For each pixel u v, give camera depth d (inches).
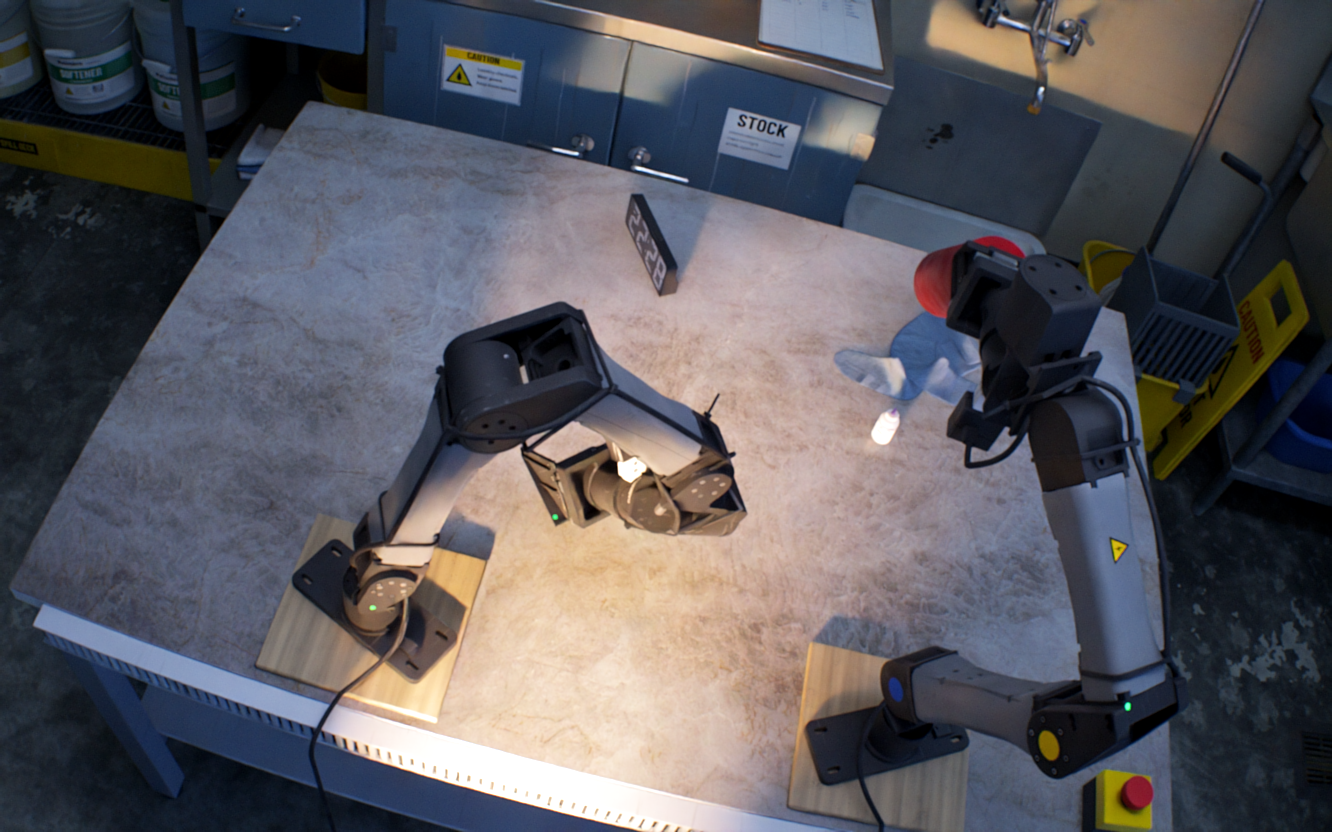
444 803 60.99
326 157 64.27
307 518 48.63
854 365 59.77
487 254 60.93
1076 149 96.43
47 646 71.27
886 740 43.50
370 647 44.34
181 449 49.75
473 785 43.67
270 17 74.10
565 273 60.89
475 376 34.89
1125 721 29.09
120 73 97.98
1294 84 84.91
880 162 102.77
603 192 65.75
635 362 57.55
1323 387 93.75
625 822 43.44
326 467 50.52
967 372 60.92
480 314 58.02
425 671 44.06
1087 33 82.42
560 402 34.67
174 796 65.36
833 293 63.28
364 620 43.97
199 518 47.61
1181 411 96.90
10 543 75.77
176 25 76.53
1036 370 31.72
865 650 48.72
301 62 104.05
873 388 58.90
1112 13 85.34
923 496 54.86
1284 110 87.25
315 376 53.76
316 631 44.75
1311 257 83.19
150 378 52.02
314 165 63.66
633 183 66.72
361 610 42.46
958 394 59.66
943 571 52.10
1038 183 100.39
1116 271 100.75
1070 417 30.67
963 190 103.08
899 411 58.27
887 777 44.34
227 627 44.53
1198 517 96.13
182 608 44.67
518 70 74.25
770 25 71.59
